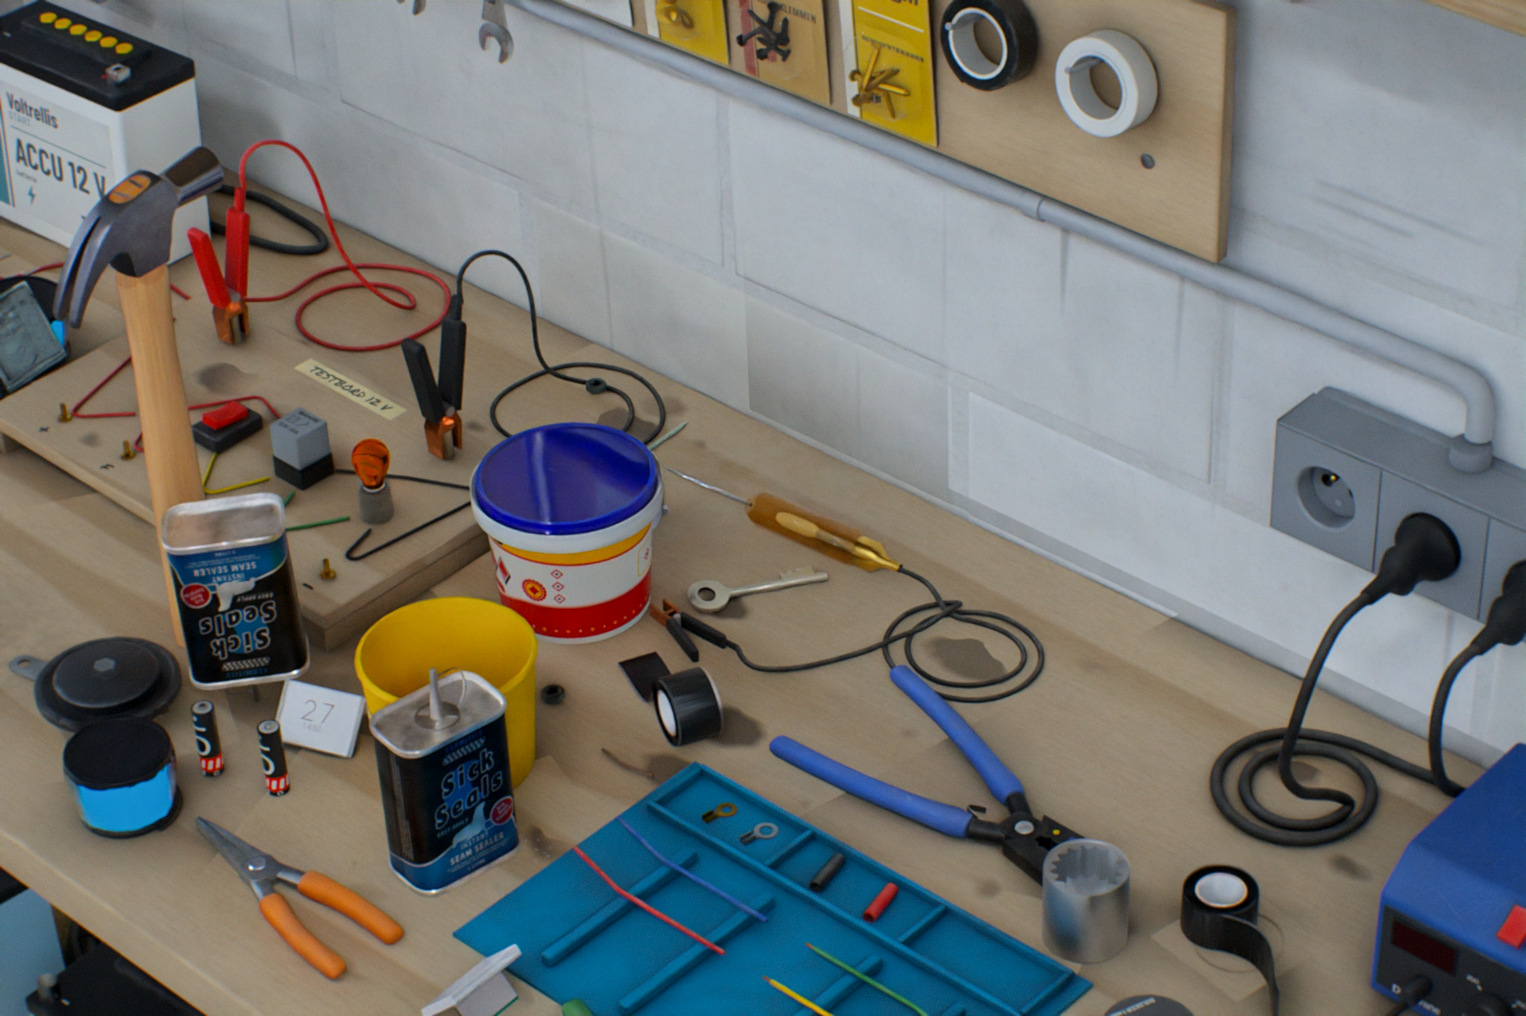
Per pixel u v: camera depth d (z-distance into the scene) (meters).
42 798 1.986
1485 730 1.952
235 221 2.294
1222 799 1.933
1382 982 1.789
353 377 2.297
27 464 2.282
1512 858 1.748
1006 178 1.976
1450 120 1.764
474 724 1.858
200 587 1.975
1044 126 1.934
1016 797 1.935
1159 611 2.103
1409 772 1.949
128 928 1.896
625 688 2.053
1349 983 1.811
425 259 2.491
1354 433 1.865
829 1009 1.808
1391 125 1.794
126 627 2.124
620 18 2.151
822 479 2.229
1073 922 1.819
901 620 2.097
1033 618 2.095
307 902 1.901
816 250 2.174
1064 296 2.032
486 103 2.349
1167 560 2.077
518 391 2.332
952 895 1.886
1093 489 2.094
